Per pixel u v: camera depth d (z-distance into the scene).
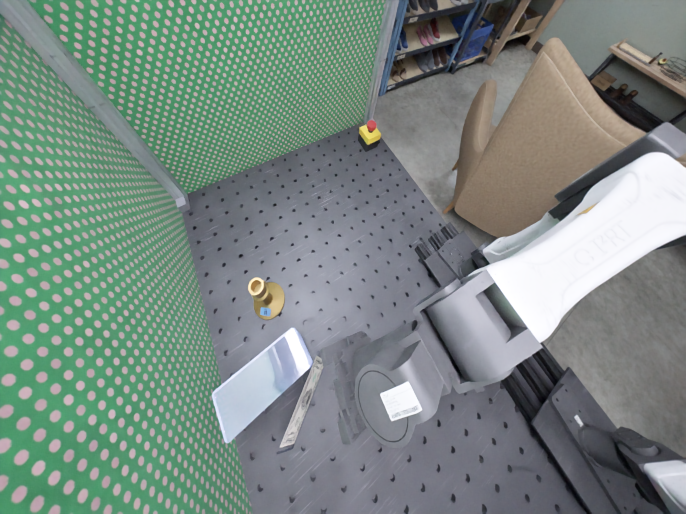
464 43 2.394
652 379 1.334
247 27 0.451
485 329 0.173
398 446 0.156
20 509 0.141
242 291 0.549
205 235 0.602
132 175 0.439
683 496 0.291
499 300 0.188
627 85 2.486
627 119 2.613
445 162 1.966
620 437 0.388
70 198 0.272
